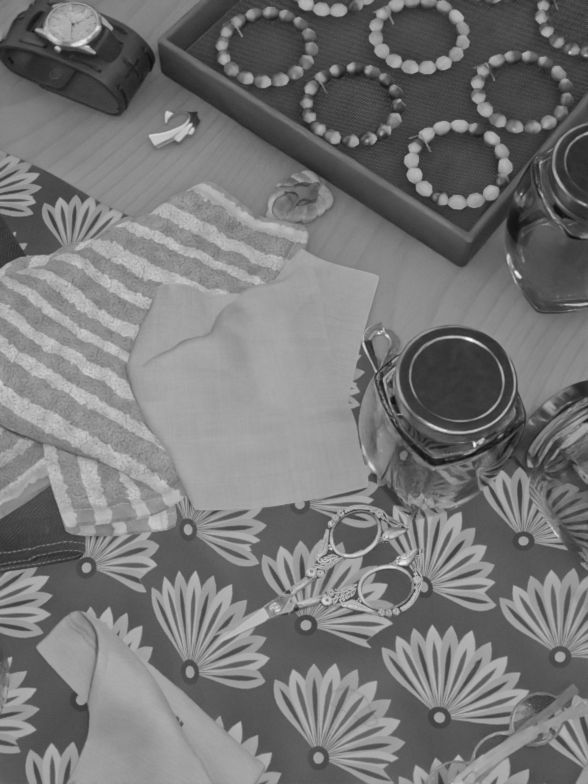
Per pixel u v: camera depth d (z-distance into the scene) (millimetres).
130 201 731
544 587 629
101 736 582
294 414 655
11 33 746
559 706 597
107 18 746
